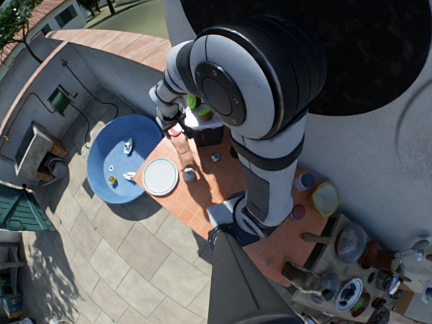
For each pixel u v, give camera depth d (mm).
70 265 1180
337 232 590
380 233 545
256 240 406
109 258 1265
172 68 130
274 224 230
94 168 1385
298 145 112
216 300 77
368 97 177
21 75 1425
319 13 125
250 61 53
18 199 926
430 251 224
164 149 683
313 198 548
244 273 102
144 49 711
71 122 1714
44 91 1043
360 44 120
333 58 174
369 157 343
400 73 98
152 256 1305
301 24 58
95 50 860
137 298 1156
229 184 644
